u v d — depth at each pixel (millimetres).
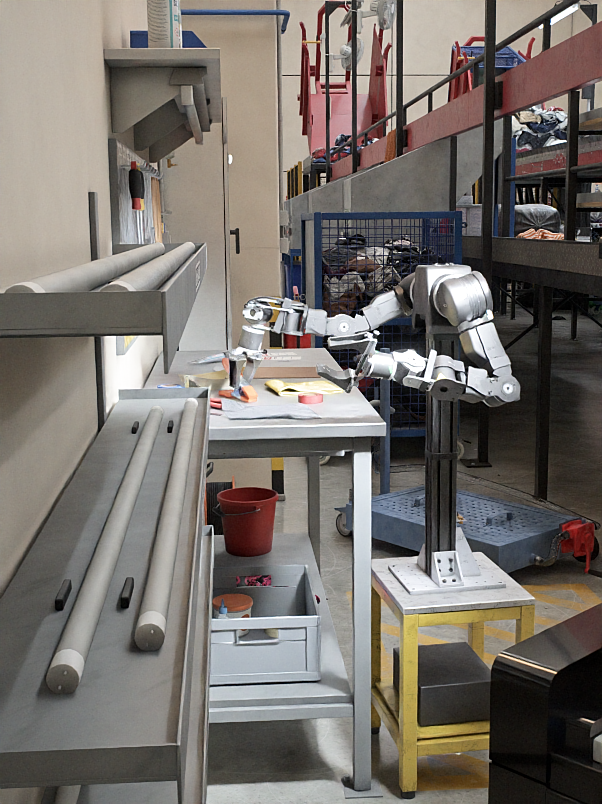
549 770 1245
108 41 2320
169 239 3783
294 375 3116
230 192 4983
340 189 10208
